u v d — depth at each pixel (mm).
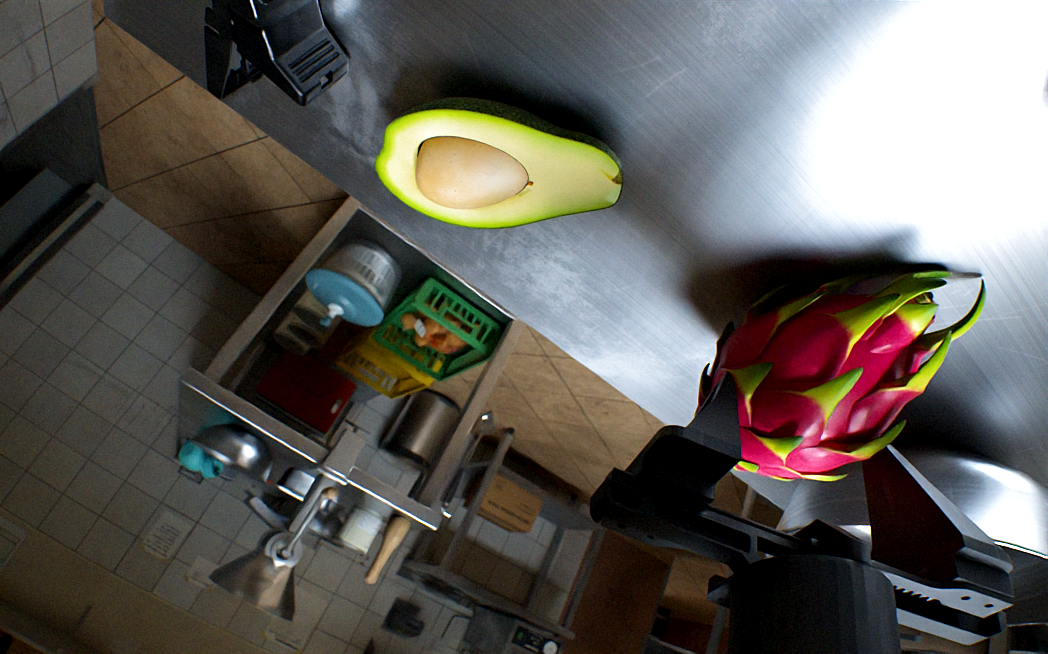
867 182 217
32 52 1484
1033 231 198
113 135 2230
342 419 3023
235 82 278
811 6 173
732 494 2663
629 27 207
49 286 2487
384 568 2942
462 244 367
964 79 168
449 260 389
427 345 1942
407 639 2881
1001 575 183
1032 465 309
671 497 200
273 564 1123
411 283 1749
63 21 1517
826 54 184
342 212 1489
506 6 219
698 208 265
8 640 1906
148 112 1974
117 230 2729
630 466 213
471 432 3434
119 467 2441
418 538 3088
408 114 240
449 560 2671
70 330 2489
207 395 1163
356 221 1586
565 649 3331
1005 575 183
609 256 320
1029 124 169
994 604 178
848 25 173
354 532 1488
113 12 309
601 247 316
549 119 258
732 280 295
